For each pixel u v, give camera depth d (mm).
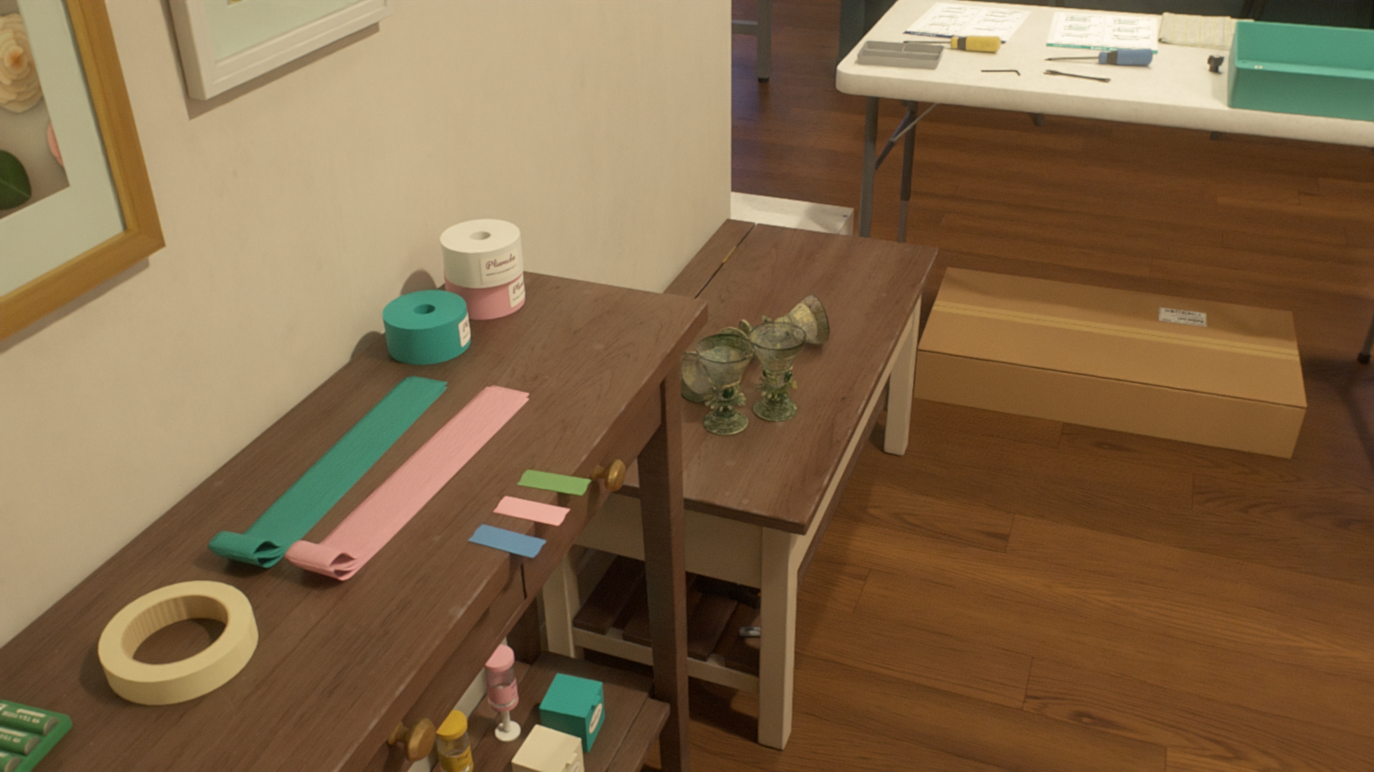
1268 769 1811
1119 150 3981
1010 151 3991
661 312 1389
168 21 1013
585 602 1931
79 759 843
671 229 2219
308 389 1281
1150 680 1969
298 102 1185
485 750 1613
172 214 1055
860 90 2349
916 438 2574
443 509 1080
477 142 1517
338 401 1238
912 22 2634
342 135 1260
